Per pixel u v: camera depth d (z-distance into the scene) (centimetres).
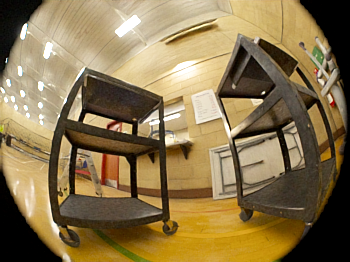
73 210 26.9
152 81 297.8
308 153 12.6
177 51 306.3
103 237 28.9
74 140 63.2
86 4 202.0
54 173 23.6
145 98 72.9
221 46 227.1
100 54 549.6
